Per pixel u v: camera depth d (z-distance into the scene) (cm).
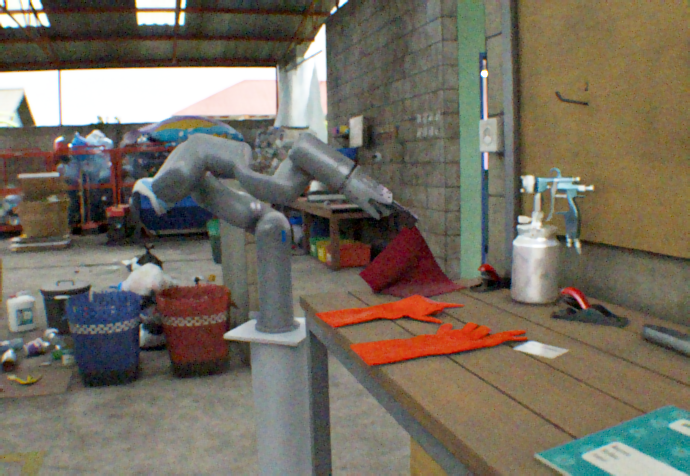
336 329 101.7
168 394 272.7
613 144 107.0
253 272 300.9
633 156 102.1
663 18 92.0
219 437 227.8
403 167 586.8
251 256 299.7
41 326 391.2
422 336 92.7
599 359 80.4
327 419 128.6
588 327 96.4
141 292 346.6
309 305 120.0
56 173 834.0
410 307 112.2
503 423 61.9
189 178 132.0
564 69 119.0
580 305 100.5
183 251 751.6
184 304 286.4
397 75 585.7
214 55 1128.5
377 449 216.8
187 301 286.3
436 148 513.4
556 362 80.3
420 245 131.1
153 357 327.9
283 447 156.3
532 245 112.4
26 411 246.6
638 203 101.7
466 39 495.0
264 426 156.9
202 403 262.4
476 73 501.2
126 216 849.8
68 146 943.0
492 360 82.7
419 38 530.6
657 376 72.3
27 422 235.1
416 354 84.7
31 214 760.4
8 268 637.2
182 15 930.9
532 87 130.5
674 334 84.7
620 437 55.4
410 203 575.6
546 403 66.5
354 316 108.1
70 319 275.6
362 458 210.0
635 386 69.6
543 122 127.7
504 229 149.9
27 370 300.7
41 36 865.8
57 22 887.9
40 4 819.8
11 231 1015.1
